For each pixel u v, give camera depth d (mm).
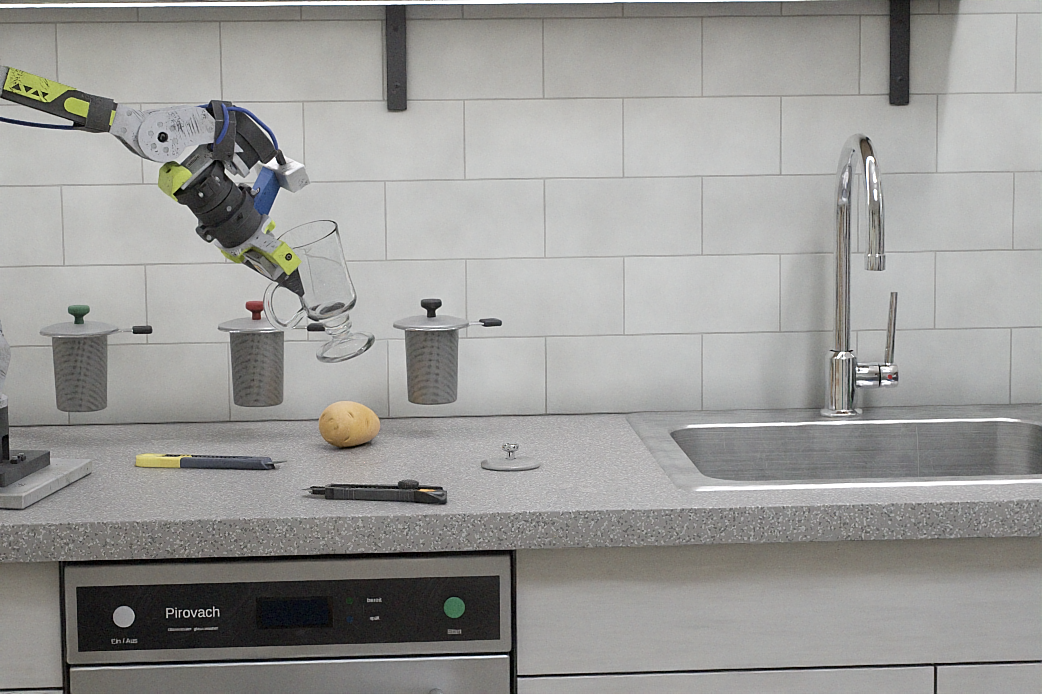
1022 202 3270
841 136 3241
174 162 2836
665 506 2668
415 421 3221
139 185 3181
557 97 3207
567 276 3238
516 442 3061
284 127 3186
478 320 3237
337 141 3193
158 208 3187
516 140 3210
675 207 3237
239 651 2669
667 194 3234
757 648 2728
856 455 3179
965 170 3259
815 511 2672
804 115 3234
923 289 3276
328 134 3191
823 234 3256
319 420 3022
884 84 3237
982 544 2732
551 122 3210
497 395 3251
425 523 2642
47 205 3176
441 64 3190
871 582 2728
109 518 2632
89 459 2882
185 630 2660
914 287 3274
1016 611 2745
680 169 3231
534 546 2654
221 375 3221
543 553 2696
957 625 2742
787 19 3216
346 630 2673
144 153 2784
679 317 3256
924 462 3186
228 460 2900
